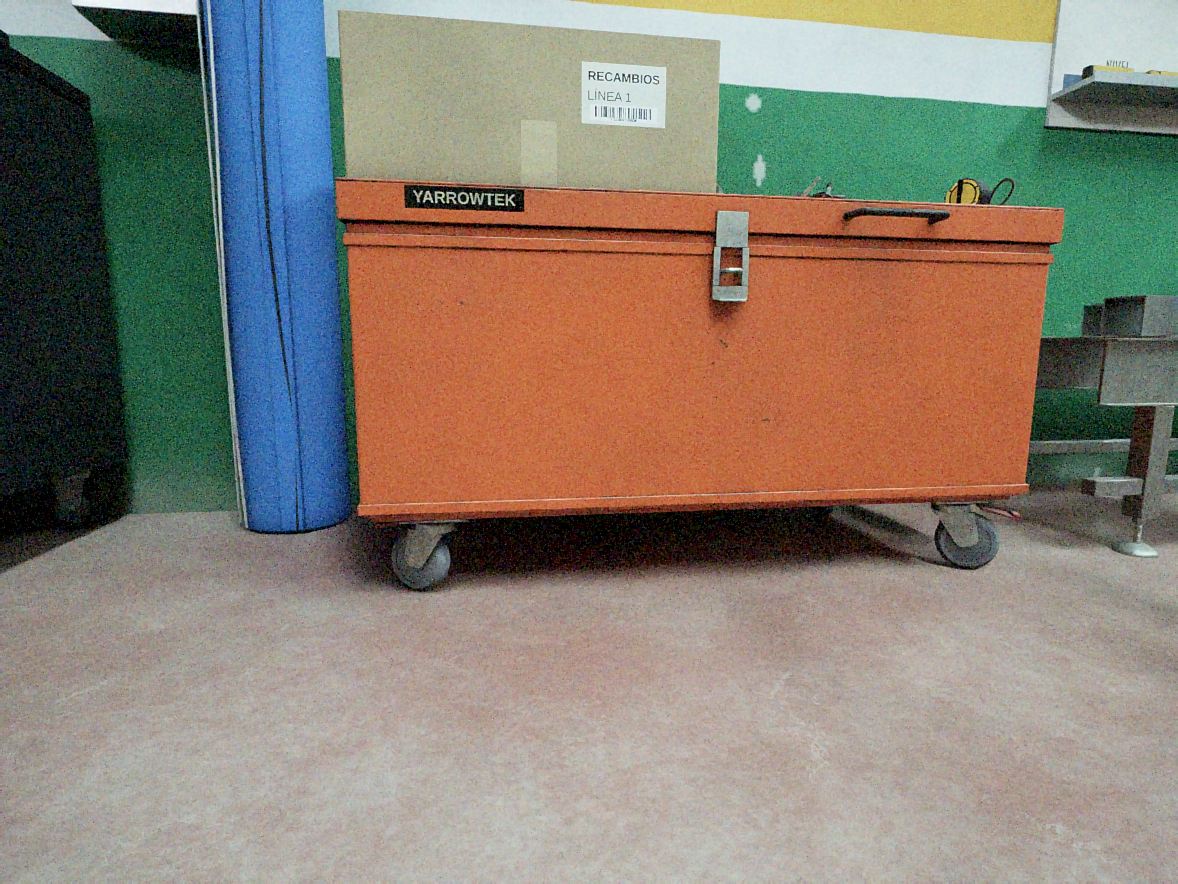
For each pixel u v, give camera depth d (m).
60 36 1.293
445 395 0.906
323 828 0.504
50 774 0.567
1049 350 1.604
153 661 0.771
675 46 0.892
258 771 0.572
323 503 1.320
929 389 1.019
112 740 0.616
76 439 1.215
